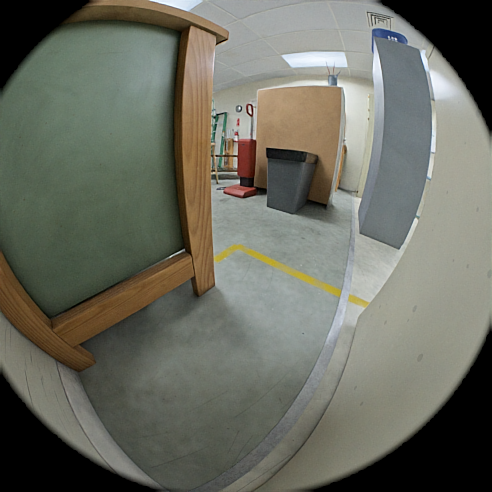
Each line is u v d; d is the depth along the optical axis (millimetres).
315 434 107
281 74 2408
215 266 714
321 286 601
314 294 565
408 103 386
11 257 88
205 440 131
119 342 337
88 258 248
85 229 231
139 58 154
